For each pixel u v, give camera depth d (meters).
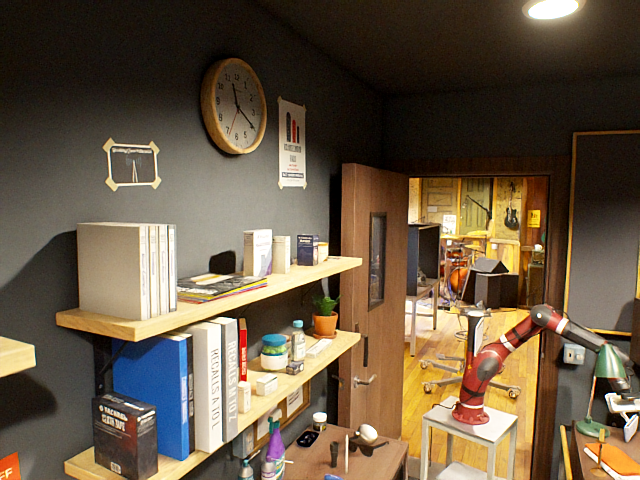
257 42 1.563
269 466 1.496
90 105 0.982
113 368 1.045
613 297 2.354
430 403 4.064
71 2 0.924
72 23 0.930
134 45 1.082
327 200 2.168
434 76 2.420
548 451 2.587
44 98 0.885
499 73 2.335
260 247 1.388
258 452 1.693
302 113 1.891
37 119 0.875
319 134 2.053
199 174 1.324
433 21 1.685
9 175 0.831
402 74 2.394
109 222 1.005
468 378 2.442
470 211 10.179
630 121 2.312
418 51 2.026
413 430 3.569
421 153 2.800
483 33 1.792
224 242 1.448
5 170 0.824
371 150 2.724
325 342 1.782
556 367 2.541
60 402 0.946
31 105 0.862
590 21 1.637
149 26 1.121
